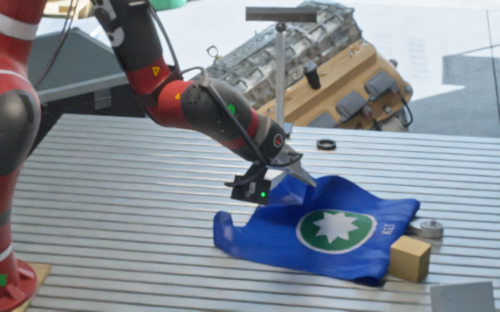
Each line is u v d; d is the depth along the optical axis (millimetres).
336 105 3387
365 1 6711
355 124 3426
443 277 1902
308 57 3552
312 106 3377
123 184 2260
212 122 1707
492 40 5975
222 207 2160
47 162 2372
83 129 2539
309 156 2390
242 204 2173
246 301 1837
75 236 2053
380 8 6566
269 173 2169
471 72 5487
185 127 1761
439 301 749
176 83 1777
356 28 3619
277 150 1775
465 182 2272
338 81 3398
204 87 1691
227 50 5828
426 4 6645
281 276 1908
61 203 2179
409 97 3537
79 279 1901
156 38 1771
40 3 1842
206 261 1959
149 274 1916
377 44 5915
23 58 1867
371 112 3386
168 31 6148
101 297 1845
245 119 1735
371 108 3443
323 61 3570
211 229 2083
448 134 4738
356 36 3625
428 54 5754
